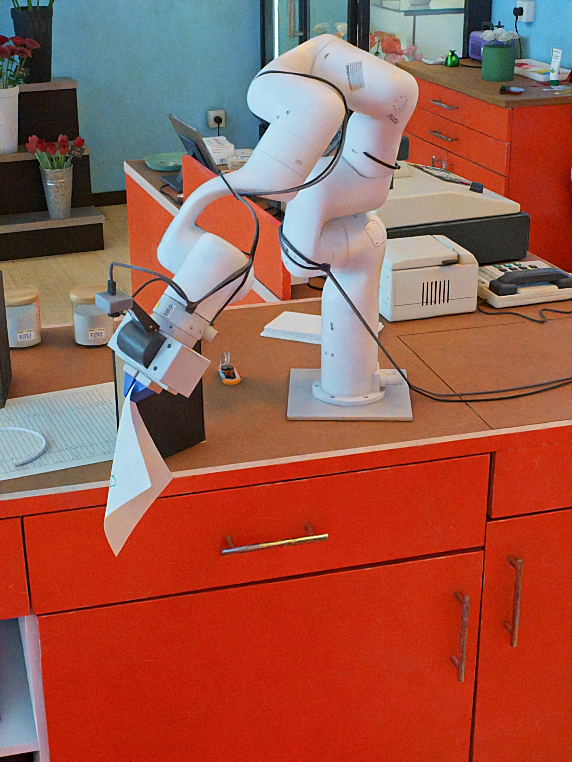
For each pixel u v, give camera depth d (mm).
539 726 2305
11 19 6279
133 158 6757
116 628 1980
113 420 2095
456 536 2093
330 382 2138
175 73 6668
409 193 2738
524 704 2274
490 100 4790
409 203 2729
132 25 6498
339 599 2075
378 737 2209
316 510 1999
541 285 2616
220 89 6785
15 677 2214
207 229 3085
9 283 5604
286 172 1764
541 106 4757
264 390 2208
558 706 2299
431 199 2745
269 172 1761
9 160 5946
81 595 1940
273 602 2042
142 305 3859
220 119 6768
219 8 6623
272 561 2012
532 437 2060
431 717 2225
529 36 5440
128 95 6624
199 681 2060
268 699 2112
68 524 1889
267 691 2105
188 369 1695
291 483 1968
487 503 2110
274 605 2045
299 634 2080
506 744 2299
